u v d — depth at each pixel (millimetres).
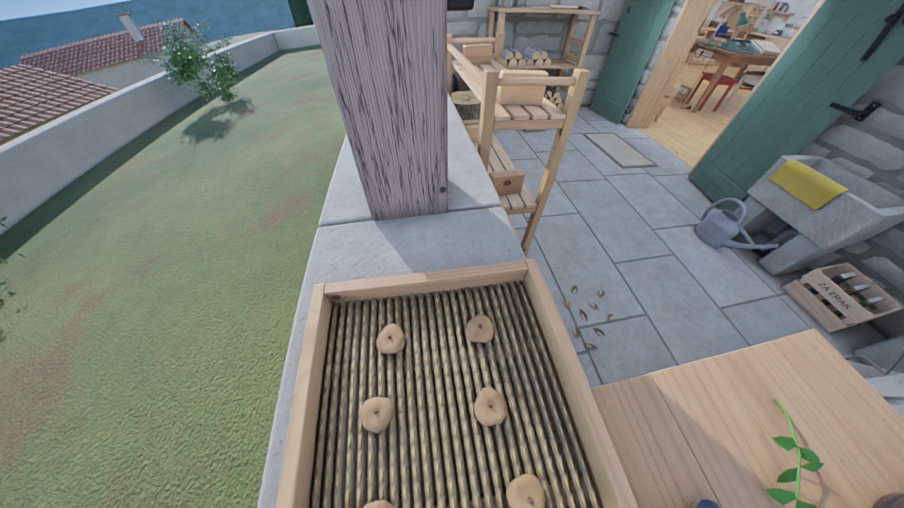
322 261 437
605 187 1844
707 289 1230
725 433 286
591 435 226
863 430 265
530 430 253
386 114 340
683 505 245
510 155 2164
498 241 453
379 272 418
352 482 229
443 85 320
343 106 323
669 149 2257
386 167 408
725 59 2449
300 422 239
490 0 2086
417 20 258
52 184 2262
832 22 956
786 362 335
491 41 1107
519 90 703
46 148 2212
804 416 286
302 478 216
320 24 248
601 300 1227
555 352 295
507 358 309
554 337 296
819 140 1150
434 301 380
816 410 289
